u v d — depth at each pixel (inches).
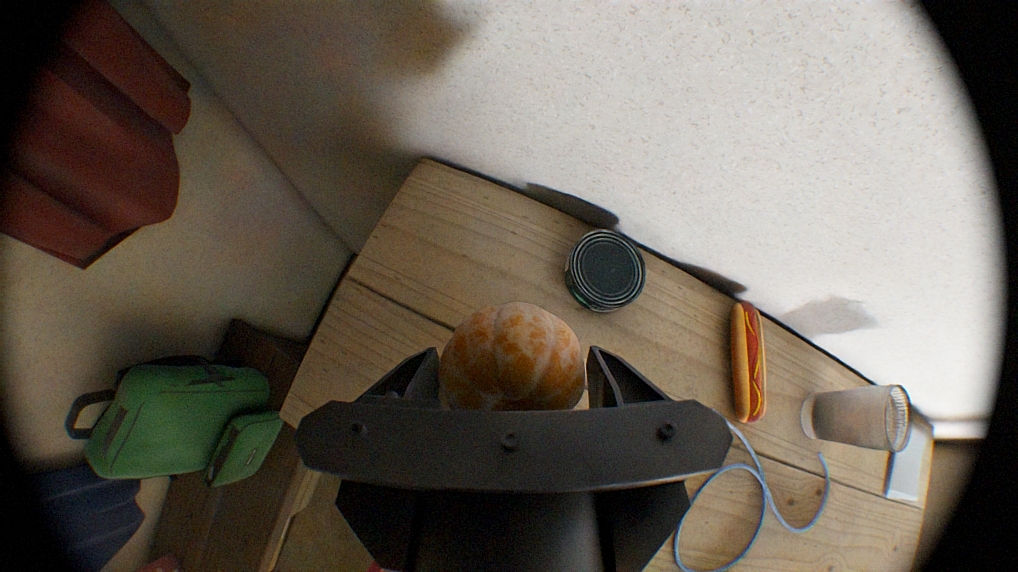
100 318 13.67
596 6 5.83
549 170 12.83
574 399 5.14
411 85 11.08
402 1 7.43
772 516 10.71
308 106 14.87
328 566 35.23
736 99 6.16
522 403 5.06
